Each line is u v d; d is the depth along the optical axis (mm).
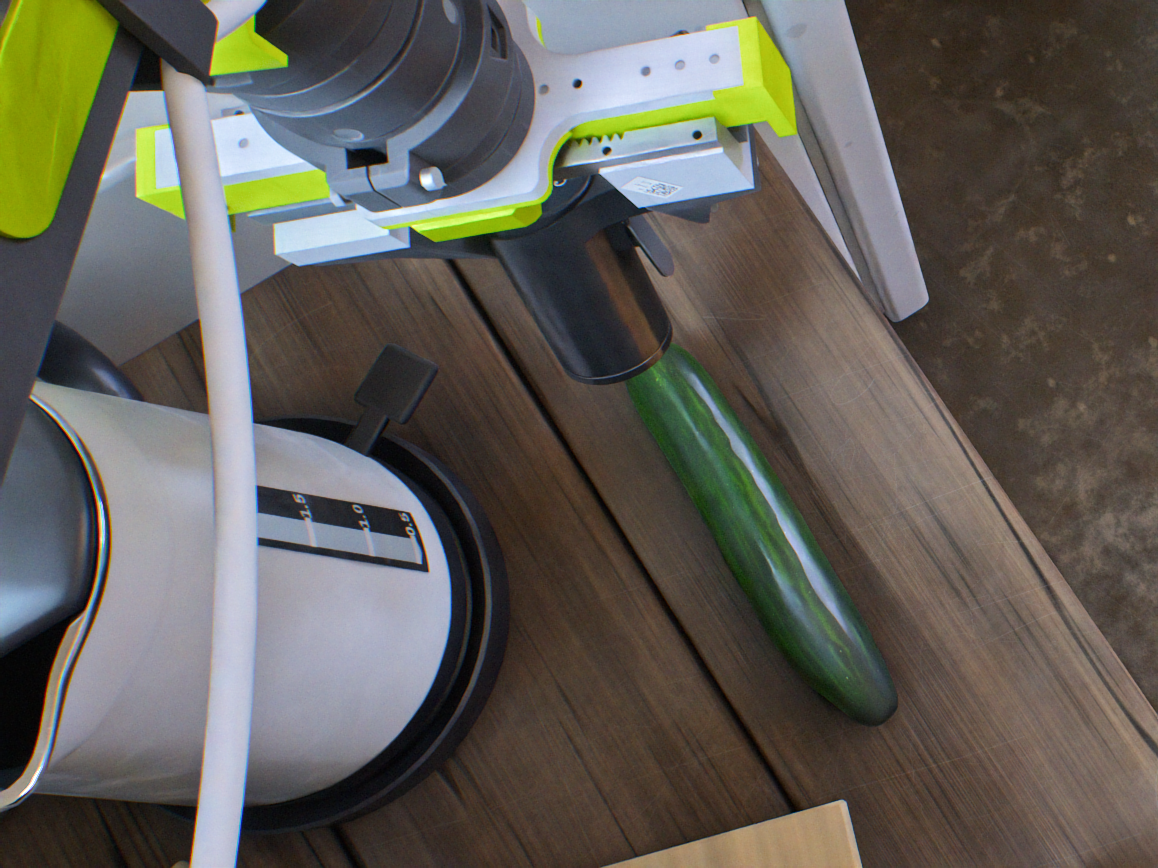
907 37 1547
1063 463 1451
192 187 209
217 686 203
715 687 581
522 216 376
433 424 597
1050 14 1554
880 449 596
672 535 588
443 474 570
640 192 395
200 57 210
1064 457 1453
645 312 492
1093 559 1431
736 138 391
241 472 208
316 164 331
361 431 554
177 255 678
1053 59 1543
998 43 1546
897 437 597
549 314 473
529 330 606
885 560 586
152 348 603
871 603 582
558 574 584
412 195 335
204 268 209
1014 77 1538
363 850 561
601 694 574
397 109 319
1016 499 1443
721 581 584
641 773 568
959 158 1519
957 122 1527
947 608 582
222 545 206
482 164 356
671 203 412
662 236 615
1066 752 571
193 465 423
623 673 576
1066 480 1448
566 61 368
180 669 408
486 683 564
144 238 654
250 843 562
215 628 205
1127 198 1510
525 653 577
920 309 1484
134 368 601
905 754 570
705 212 441
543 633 579
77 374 522
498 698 574
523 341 605
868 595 583
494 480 592
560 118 365
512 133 359
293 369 601
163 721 412
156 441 414
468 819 564
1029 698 575
